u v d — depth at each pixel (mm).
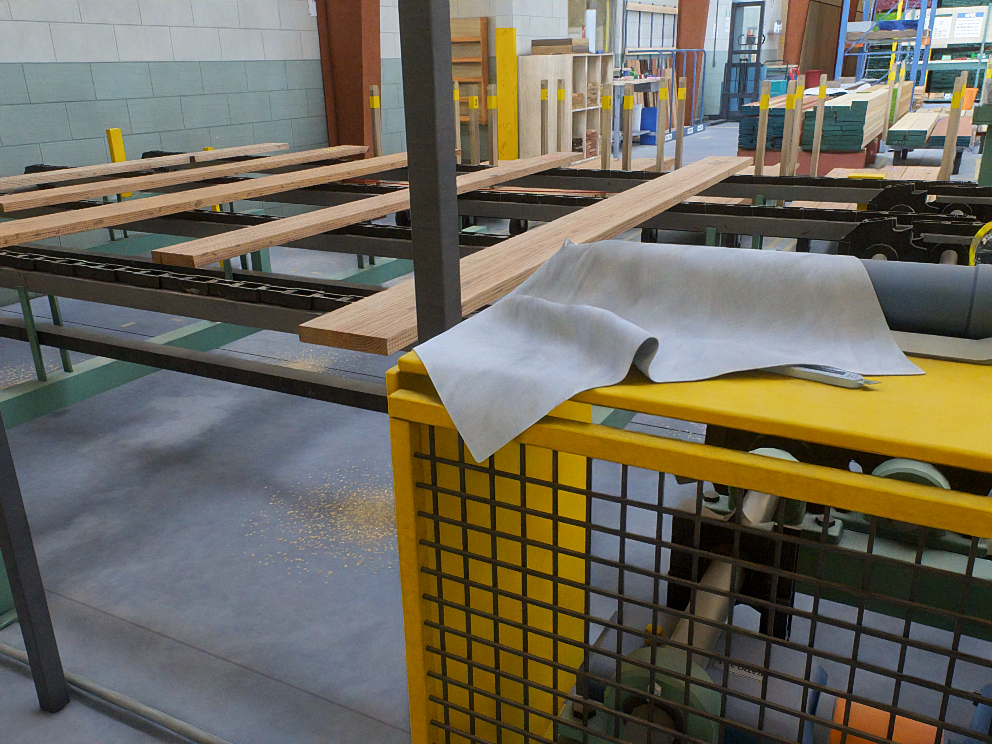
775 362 579
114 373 2158
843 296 634
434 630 754
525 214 2682
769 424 514
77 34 4764
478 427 586
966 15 16026
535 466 902
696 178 2729
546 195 2671
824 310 640
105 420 3091
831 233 2273
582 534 1066
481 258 1711
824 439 501
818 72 24149
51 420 3104
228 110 5787
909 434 488
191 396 3294
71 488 2598
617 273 713
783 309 653
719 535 881
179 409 3173
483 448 582
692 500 906
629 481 2551
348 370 3530
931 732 736
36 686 1690
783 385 564
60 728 1661
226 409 3161
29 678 1798
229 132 5822
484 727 882
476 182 2799
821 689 536
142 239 3728
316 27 6432
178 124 5442
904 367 587
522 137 9559
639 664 597
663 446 531
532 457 892
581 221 2070
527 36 9416
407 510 650
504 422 579
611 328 594
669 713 666
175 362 1796
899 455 484
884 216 2208
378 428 2963
